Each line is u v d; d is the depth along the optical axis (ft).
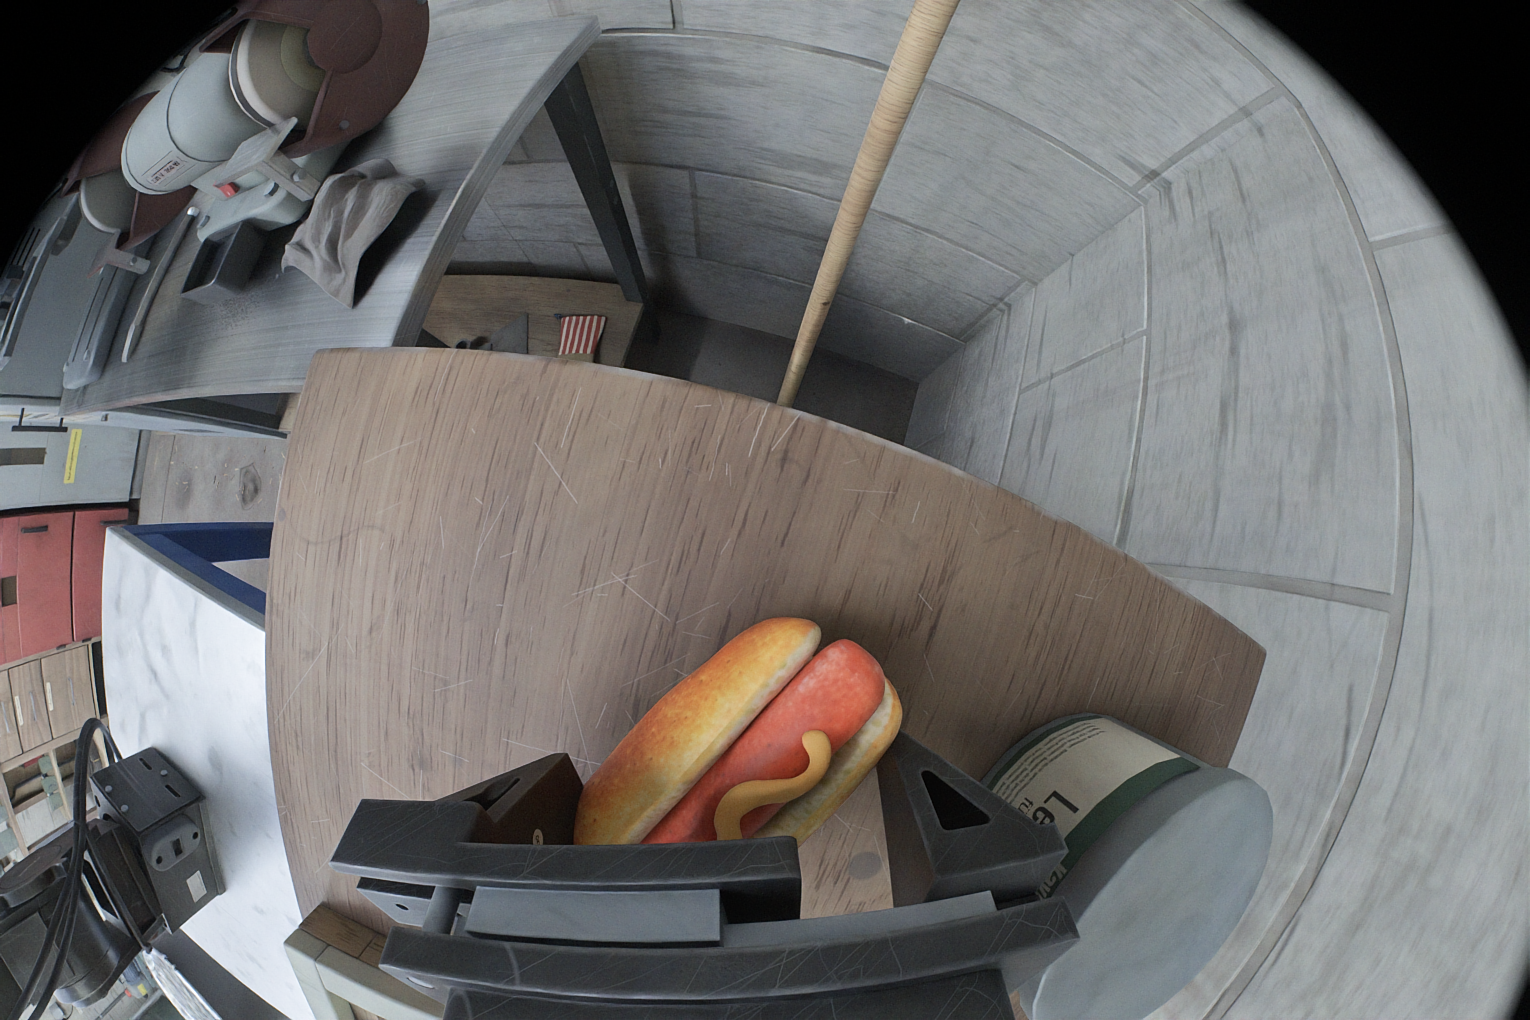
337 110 0.283
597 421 0.422
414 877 0.218
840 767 0.358
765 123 1.061
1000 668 0.492
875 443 0.434
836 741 0.336
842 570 0.464
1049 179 0.906
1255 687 0.513
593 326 2.399
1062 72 0.419
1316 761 0.428
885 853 0.543
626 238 1.763
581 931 0.201
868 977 0.169
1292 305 0.381
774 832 0.370
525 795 0.317
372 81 0.284
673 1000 0.169
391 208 0.589
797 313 2.643
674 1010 0.174
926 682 0.493
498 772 0.506
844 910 0.562
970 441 2.129
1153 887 0.302
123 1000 2.918
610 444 0.428
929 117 0.840
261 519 3.156
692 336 3.040
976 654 0.487
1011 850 0.287
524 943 0.187
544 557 0.452
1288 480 0.514
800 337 1.667
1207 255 0.585
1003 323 1.871
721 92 0.912
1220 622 0.486
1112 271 1.018
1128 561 0.465
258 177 0.375
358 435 0.407
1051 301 1.431
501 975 0.174
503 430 0.419
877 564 0.463
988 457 1.916
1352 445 0.339
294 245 0.569
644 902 0.212
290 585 0.443
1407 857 0.204
